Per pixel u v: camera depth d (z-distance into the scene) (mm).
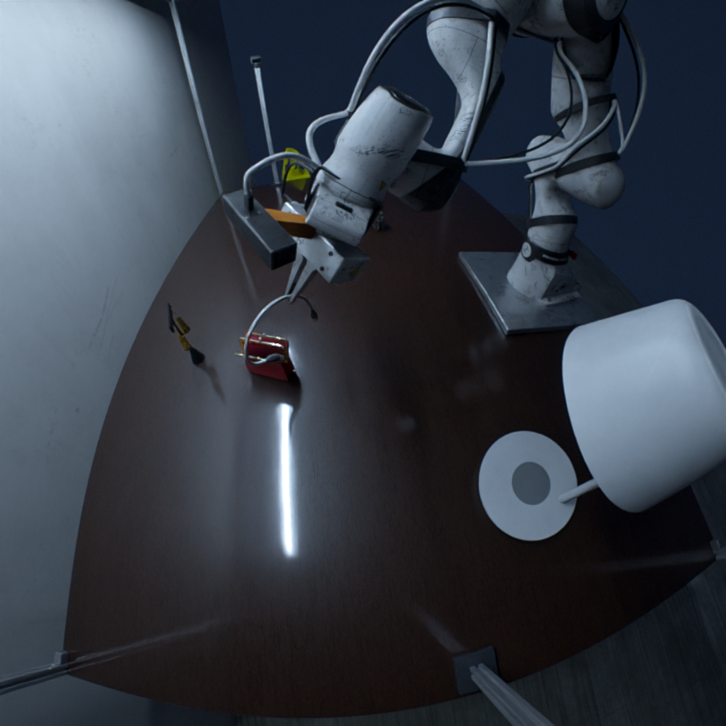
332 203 285
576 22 170
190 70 743
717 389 104
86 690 247
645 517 350
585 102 242
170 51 687
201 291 758
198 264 854
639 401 148
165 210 902
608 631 254
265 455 473
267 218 272
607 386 172
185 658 262
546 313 636
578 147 345
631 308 1922
